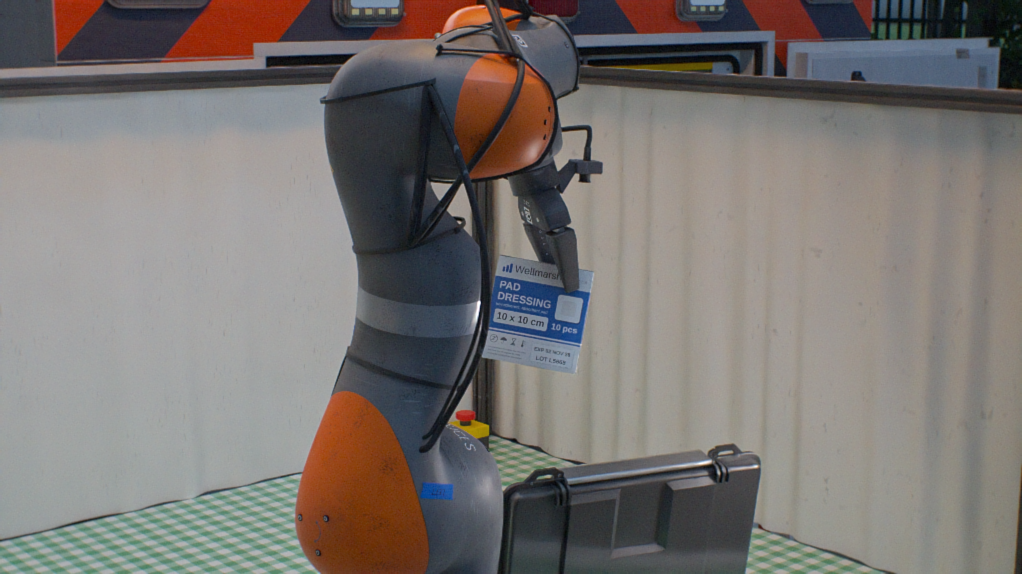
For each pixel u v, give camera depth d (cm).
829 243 246.0
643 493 194.6
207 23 305.4
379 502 152.8
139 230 266.2
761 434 263.4
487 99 146.3
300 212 286.6
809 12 422.1
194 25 303.6
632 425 288.0
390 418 152.8
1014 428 223.6
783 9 415.0
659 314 278.6
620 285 285.5
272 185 282.5
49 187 254.8
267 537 259.8
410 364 152.9
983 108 216.9
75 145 256.8
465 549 161.2
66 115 254.9
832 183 244.2
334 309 294.9
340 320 296.4
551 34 181.5
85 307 262.3
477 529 161.1
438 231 152.7
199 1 300.9
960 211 227.2
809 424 253.2
